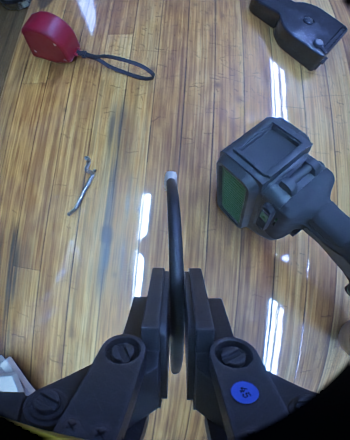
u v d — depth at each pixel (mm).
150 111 293
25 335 259
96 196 280
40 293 266
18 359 254
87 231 274
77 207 277
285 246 250
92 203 279
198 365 58
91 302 259
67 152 294
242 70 291
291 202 150
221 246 257
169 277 95
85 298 261
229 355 55
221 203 245
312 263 243
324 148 264
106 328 253
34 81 319
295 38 263
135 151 286
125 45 315
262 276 247
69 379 54
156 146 284
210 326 62
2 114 315
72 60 319
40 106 310
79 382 53
